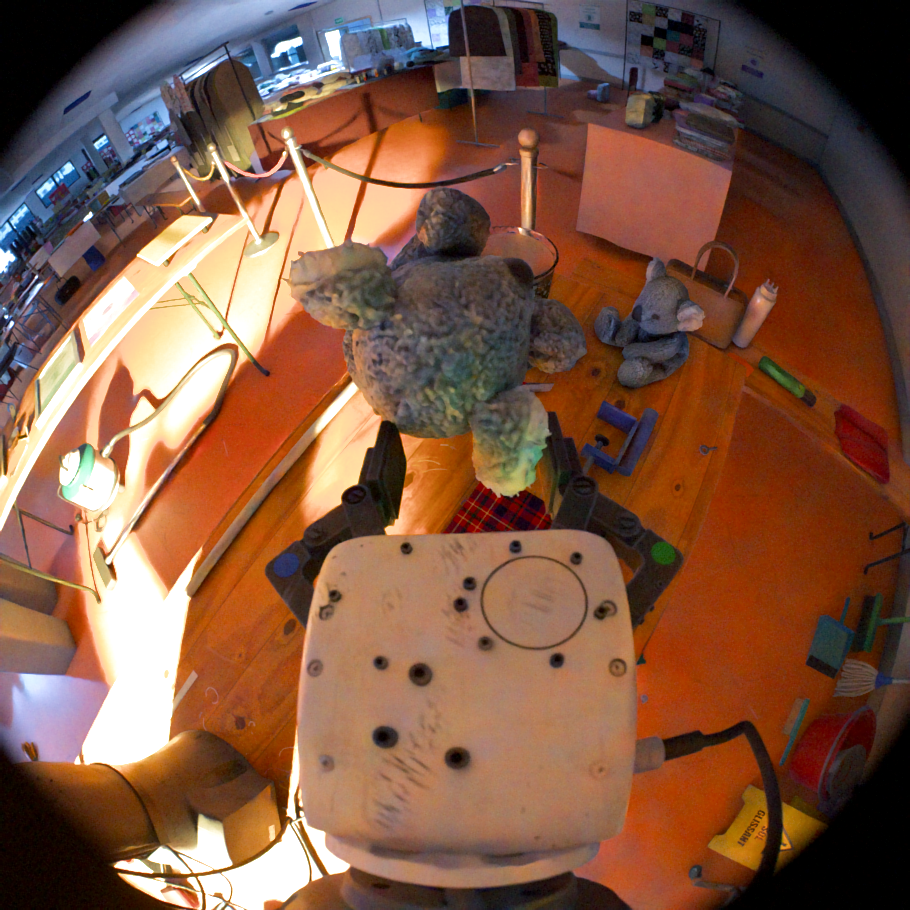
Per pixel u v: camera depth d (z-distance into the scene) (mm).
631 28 3142
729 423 574
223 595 546
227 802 302
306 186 1567
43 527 1580
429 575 109
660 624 1078
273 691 469
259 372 1803
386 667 88
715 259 1861
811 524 1102
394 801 61
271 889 281
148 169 3061
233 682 477
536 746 69
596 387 639
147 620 1265
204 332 2061
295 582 129
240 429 1653
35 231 4271
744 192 2354
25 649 854
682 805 737
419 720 76
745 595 1054
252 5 2682
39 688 1056
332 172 2999
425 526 567
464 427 172
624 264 1870
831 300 1647
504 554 113
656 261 516
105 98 3217
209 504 1493
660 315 521
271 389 1736
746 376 930
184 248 1187
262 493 605
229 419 1692
